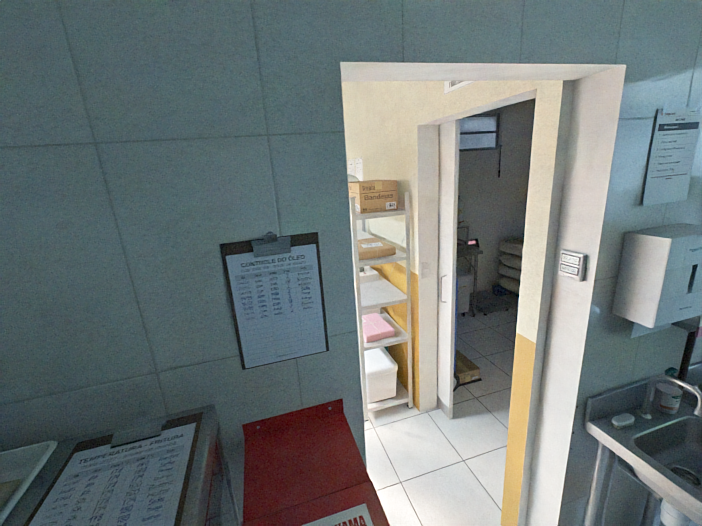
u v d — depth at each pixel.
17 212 0.594
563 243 1.149
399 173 2.220
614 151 0.952
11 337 0.640
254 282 0.744
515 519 1.545
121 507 0.473
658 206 1.061
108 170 0.617
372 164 2.679
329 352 0.849
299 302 0.787
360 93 2.715
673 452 1.200
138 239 0.660
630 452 1.075
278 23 0.636
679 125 0.992
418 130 1.914
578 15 0.812
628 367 1.230
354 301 0.833
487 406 2.469
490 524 1.671
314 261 0.772
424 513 1.748
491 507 1.752
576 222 1.091
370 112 2.563
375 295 2.351
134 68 0.590
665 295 0.982
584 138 1.026
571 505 1.354
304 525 0.621
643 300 1.020
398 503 1.811
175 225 0.673
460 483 1.896
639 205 1.035
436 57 0.739
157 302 0.700
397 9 0.690
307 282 0.781
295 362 0.829
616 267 1.076
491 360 3.027
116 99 0.594
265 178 0.699
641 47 0.889
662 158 1.006
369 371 2.369
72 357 0.679
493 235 4.394
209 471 0.558
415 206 2.066
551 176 1.103
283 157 0.699
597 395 1.202
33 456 0.563
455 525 1.679
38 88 0.560
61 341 0.666
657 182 1.024
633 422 1.189
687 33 0.921
